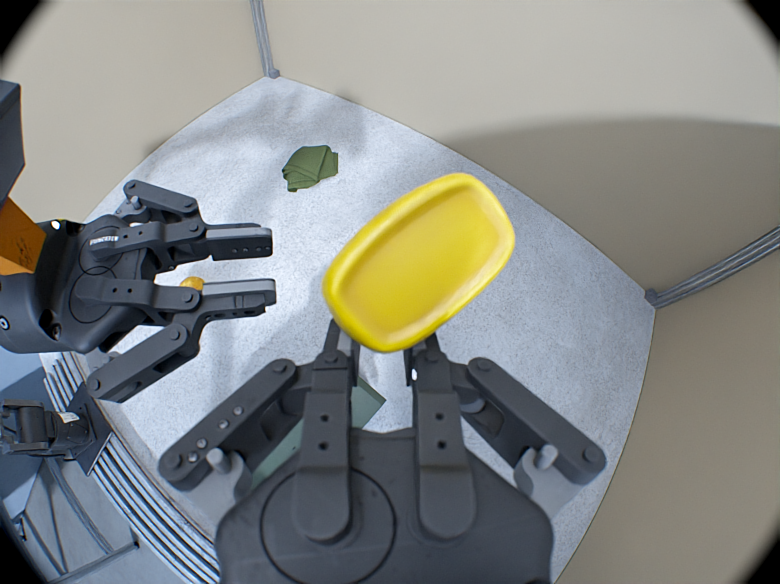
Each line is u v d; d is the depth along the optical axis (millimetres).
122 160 519
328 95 732
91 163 434
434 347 114
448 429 68
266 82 750
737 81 155
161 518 292
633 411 469
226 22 503
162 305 105
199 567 262
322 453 60
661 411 397
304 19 534
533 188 624
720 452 217
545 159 542
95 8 193
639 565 212
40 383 739
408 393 450
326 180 597
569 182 545
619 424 456
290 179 565
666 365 451
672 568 160
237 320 461
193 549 282
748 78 136
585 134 436
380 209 580
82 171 420
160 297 106
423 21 426
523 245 590
